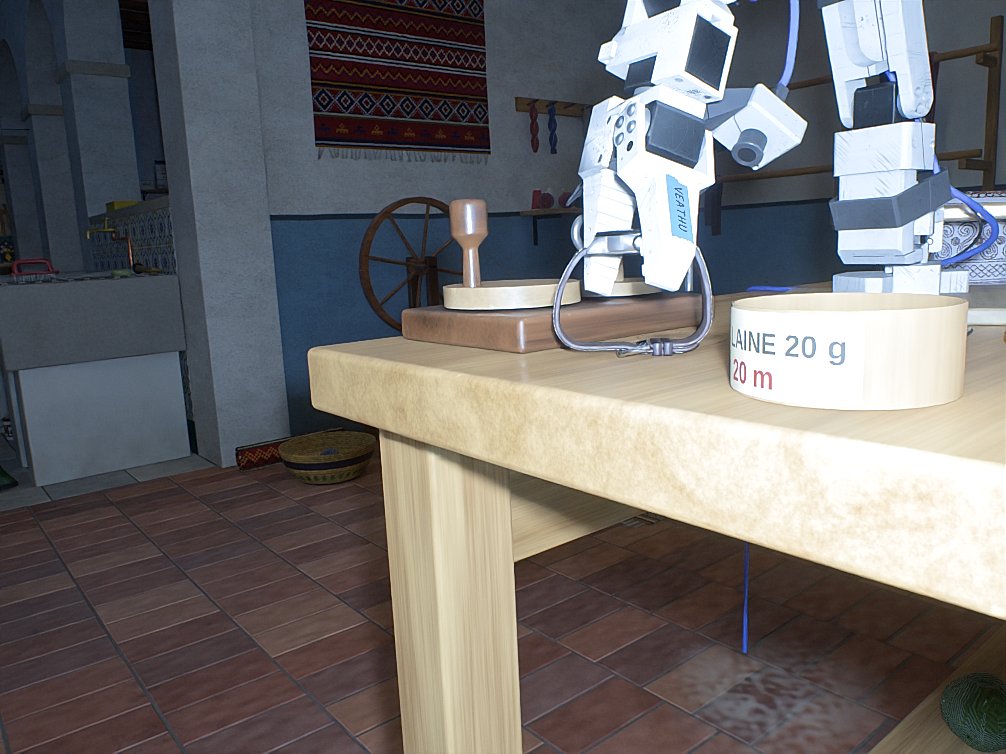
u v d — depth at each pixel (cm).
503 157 389.2
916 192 47.7
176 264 317.1
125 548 226.9
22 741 136.1
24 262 289.7
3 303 277.3
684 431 25.6
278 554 217.9
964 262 72.6
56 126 537.3
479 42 371.7
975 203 49.9
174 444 324.2
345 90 330.7
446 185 369.4
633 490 27.8
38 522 253.9
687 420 25.5
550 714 138.0
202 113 288.4
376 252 349.4
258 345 312.0
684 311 48.3
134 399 312.2
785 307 31.6
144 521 249.7
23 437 302.0
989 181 331.5
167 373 319.3
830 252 396.3
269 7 306.8
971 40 332.1
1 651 168.7
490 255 390.7
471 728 48.1
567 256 424.4
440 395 36.7
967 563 19.1
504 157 389.6
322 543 224.3
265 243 309.3
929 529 19.8
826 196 393.6
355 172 338.5
